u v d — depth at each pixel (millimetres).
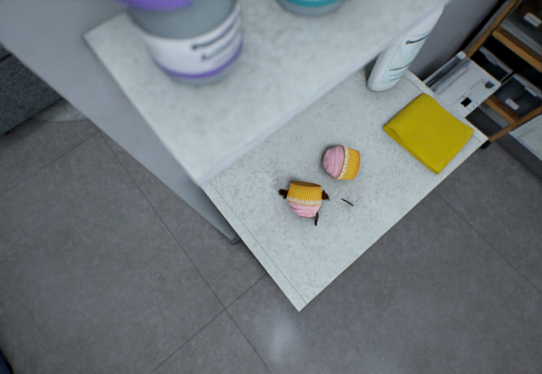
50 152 1573
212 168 196
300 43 226
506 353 1274
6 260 1402
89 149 1578
